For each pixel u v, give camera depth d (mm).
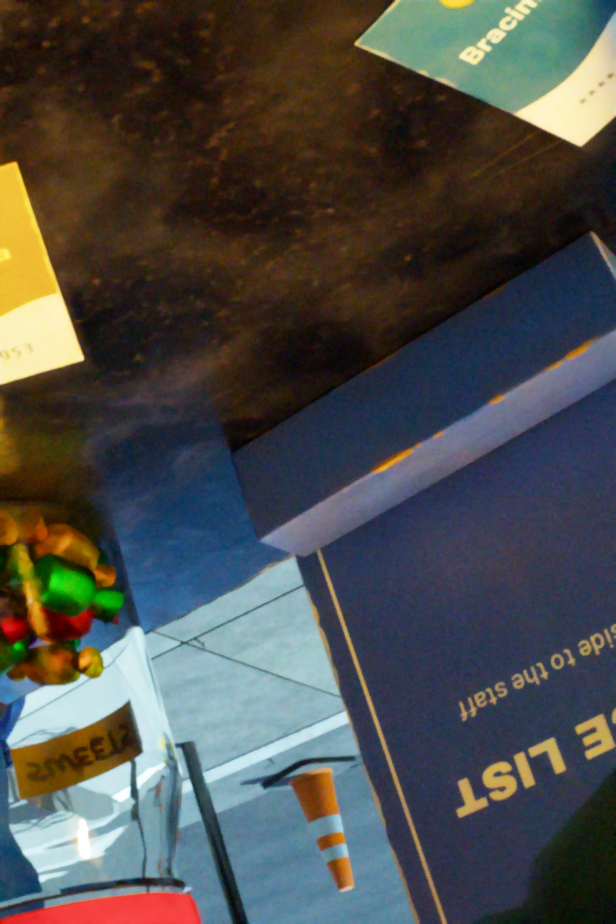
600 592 384
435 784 398
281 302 371
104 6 258
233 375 397
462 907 382
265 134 308
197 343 377
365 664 423
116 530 462
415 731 406
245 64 285
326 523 426
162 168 308
